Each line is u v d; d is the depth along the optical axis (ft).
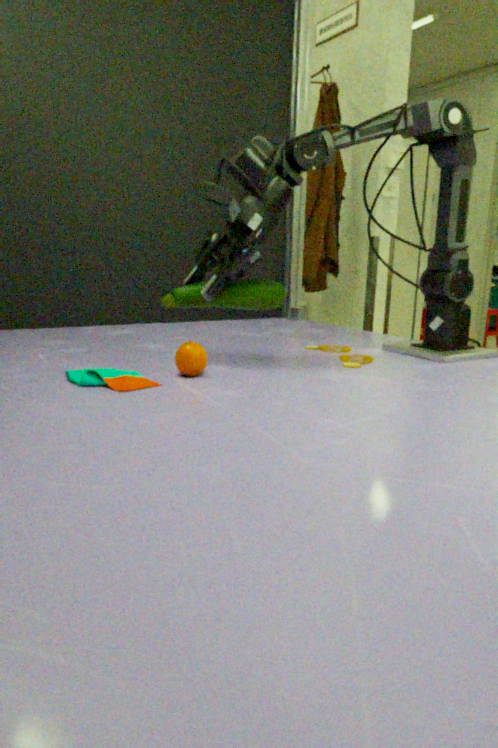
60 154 3.993
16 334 3.844
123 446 1.664
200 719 0.692
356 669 0.782
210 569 1.023
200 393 2.321
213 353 3.274
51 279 4.138
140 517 1.219
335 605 0.925
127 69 4.107
